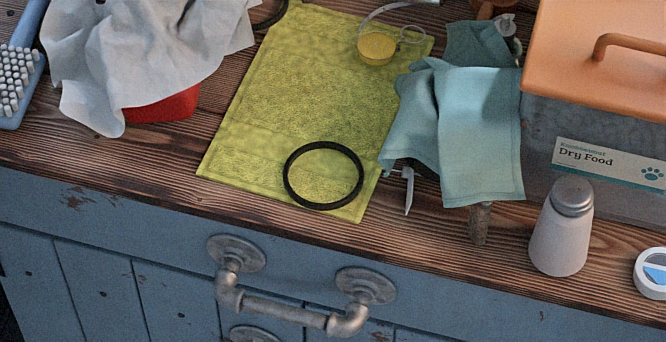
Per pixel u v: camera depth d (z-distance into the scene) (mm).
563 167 1229
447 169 1218
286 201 1290
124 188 1303
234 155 1320
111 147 1331
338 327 1305
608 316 1235
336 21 1422
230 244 1348
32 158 1323
